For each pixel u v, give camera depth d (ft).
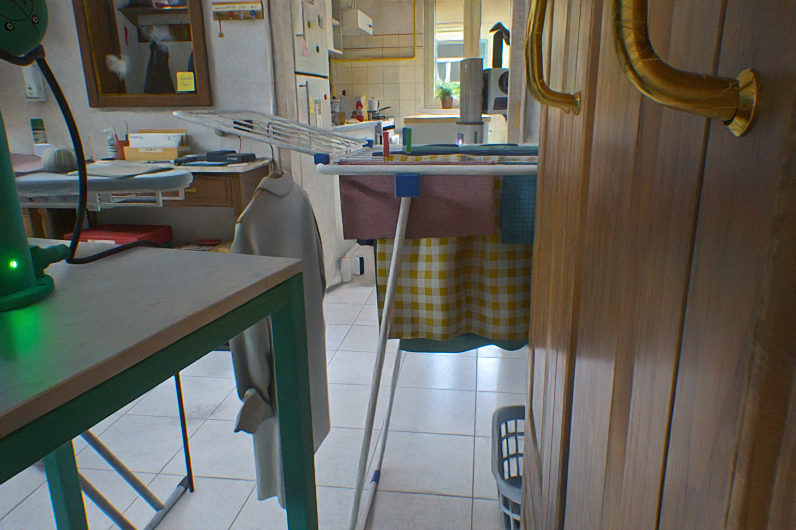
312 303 4.933
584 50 1.628
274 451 4.313
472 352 8.116
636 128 1.061
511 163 3.221
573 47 1.837
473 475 5.446
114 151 8.643
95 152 8.917
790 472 0.555
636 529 0.985
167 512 4.976
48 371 1.361
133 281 2.055
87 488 4.542
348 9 15.823
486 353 8.078
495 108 10.975
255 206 3.872
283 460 2.507
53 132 8.924
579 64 1.708
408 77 18.016
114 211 9.146
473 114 10.952
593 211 1.449
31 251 1.952
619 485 1.183
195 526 4.846
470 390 7.047
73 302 1.842
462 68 11.046
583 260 1.573
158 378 1.603
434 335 3.882
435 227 3.341
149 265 2.260
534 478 2.736
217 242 8.595
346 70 18.224
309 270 4.876
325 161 3.336
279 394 2.417
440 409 6.617
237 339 3.905
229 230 8.958
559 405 1.943
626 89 1.145
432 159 3.574
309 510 2.570
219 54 8.237
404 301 3.871
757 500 0.601
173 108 8.550
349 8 15.749
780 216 0.540
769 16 0.567
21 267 1.860
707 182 0.708
